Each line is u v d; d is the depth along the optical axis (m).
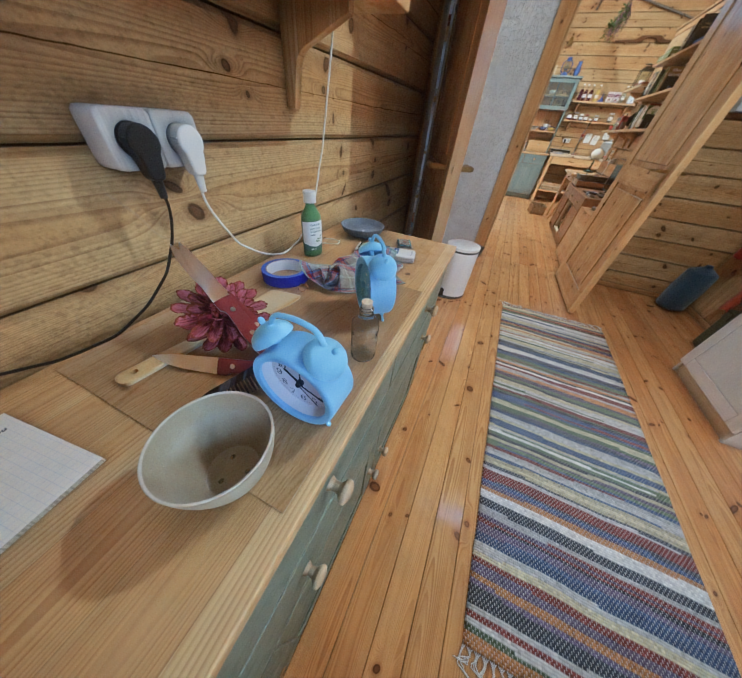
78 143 0.328
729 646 0.766
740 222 2.020
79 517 0.222
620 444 1.246
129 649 0.171
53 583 0.191
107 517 0.223
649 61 4.408
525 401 1.402
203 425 0.250
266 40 0.467
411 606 0.778
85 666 0.165
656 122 1.829
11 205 0.281
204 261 0.504
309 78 0.582
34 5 0.253
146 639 0.175
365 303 0.327
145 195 0.384
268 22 0.464
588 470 1.135
